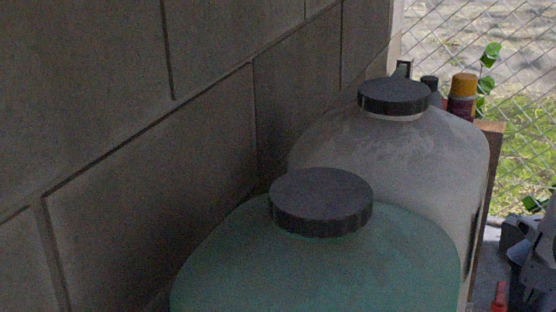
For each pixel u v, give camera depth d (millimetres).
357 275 464
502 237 1540
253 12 761
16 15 410
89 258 529
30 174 447
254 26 770
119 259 572
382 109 705
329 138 725
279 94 896
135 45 541
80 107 486
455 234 680
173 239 663
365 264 472
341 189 508
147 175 593
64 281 507
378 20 1397
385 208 553
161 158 612
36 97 440
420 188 654
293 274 470
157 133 598
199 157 688
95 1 482
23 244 454
